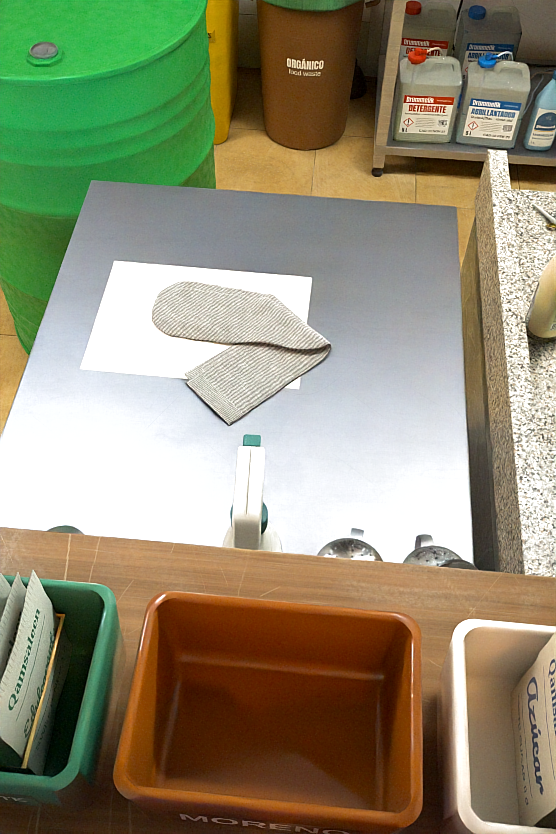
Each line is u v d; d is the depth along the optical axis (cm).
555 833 23.8
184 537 97.5
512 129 255.9
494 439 107.3
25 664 25.5
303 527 98.5
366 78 305.0
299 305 119.7
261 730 29.5
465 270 141.2
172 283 121.9
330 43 247.3
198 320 116.7
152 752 28.3
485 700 30.3
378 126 256.5
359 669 30.7
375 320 118.2
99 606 28.7
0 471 102.5
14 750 25.5
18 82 147.6
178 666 30.8
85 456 104.0
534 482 93.9
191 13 162.7
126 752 25.0
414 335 116.6
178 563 33.9
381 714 29.9
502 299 110.6
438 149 261.3
